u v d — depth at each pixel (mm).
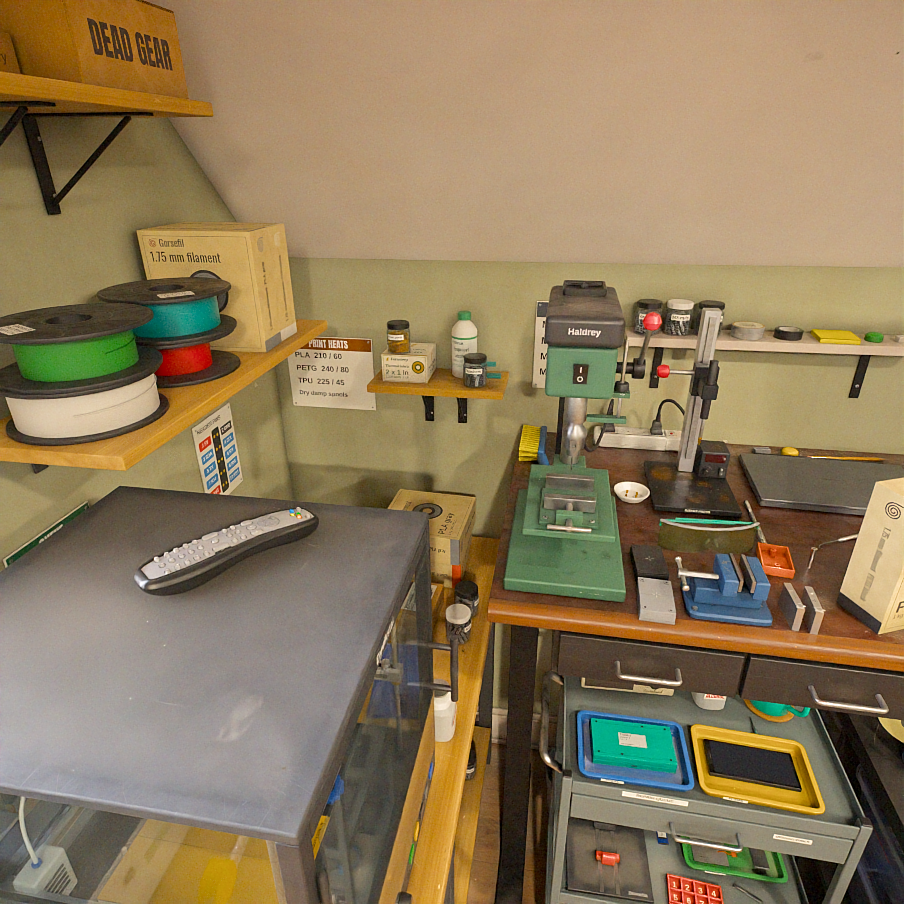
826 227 1237
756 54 926
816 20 872
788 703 944
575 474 1107
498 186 1237
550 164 1168
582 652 974
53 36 712
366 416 1703
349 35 974
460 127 1113
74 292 982
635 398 1545
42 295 923
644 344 884
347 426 1728
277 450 1738
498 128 1105
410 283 1523
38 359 765
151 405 859
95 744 524
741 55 930
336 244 1478
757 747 1180
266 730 534
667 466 1346
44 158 904
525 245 1397
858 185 1131
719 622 921
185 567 689
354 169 1241
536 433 1480
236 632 644
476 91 1040
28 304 900
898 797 1131
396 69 1020
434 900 892
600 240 1351
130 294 957
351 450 1759
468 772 1788
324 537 803
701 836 1100
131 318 815
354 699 567
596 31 921
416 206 1320
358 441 1742
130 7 793
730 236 1292
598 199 1238
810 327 1402
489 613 955
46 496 955
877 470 1315
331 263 1538
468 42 961
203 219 1312
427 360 1475
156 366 840
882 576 877
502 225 1344
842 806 1079
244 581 721
